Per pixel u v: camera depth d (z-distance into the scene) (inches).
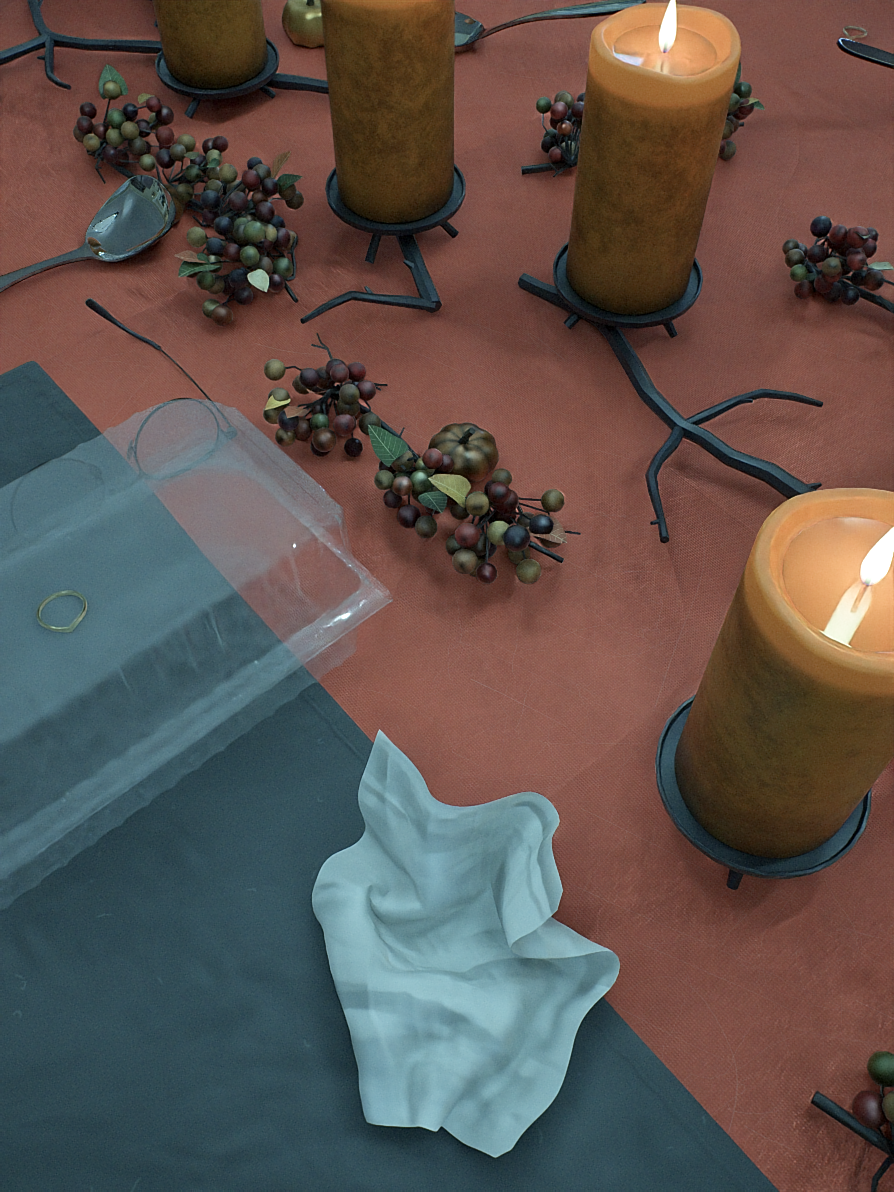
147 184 28.49
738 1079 17.03
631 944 18.24
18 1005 17.63
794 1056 17.22
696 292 25.99
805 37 34.91
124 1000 17.68
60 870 18.93
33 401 25.48
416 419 25.20
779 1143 16.51
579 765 20.14
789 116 32.34
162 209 28.30
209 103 32.72
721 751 16.15
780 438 24.87
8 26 35.28
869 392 25.72
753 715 14.89
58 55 34.27
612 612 22.10
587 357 26.40
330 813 19.55
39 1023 17.47
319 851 19.14
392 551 22.99
